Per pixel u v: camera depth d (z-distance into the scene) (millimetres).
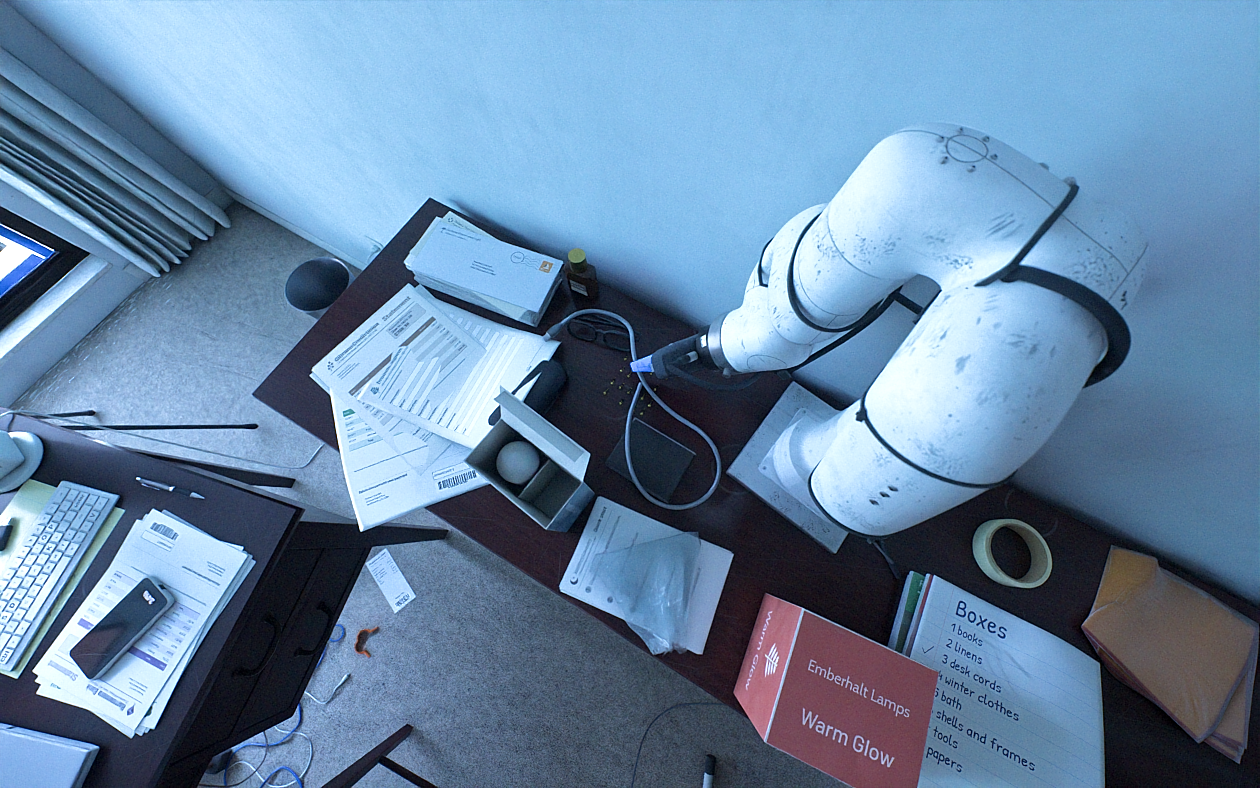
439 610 1412
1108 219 220
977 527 643
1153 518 591
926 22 285
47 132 1364
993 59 283
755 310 460
